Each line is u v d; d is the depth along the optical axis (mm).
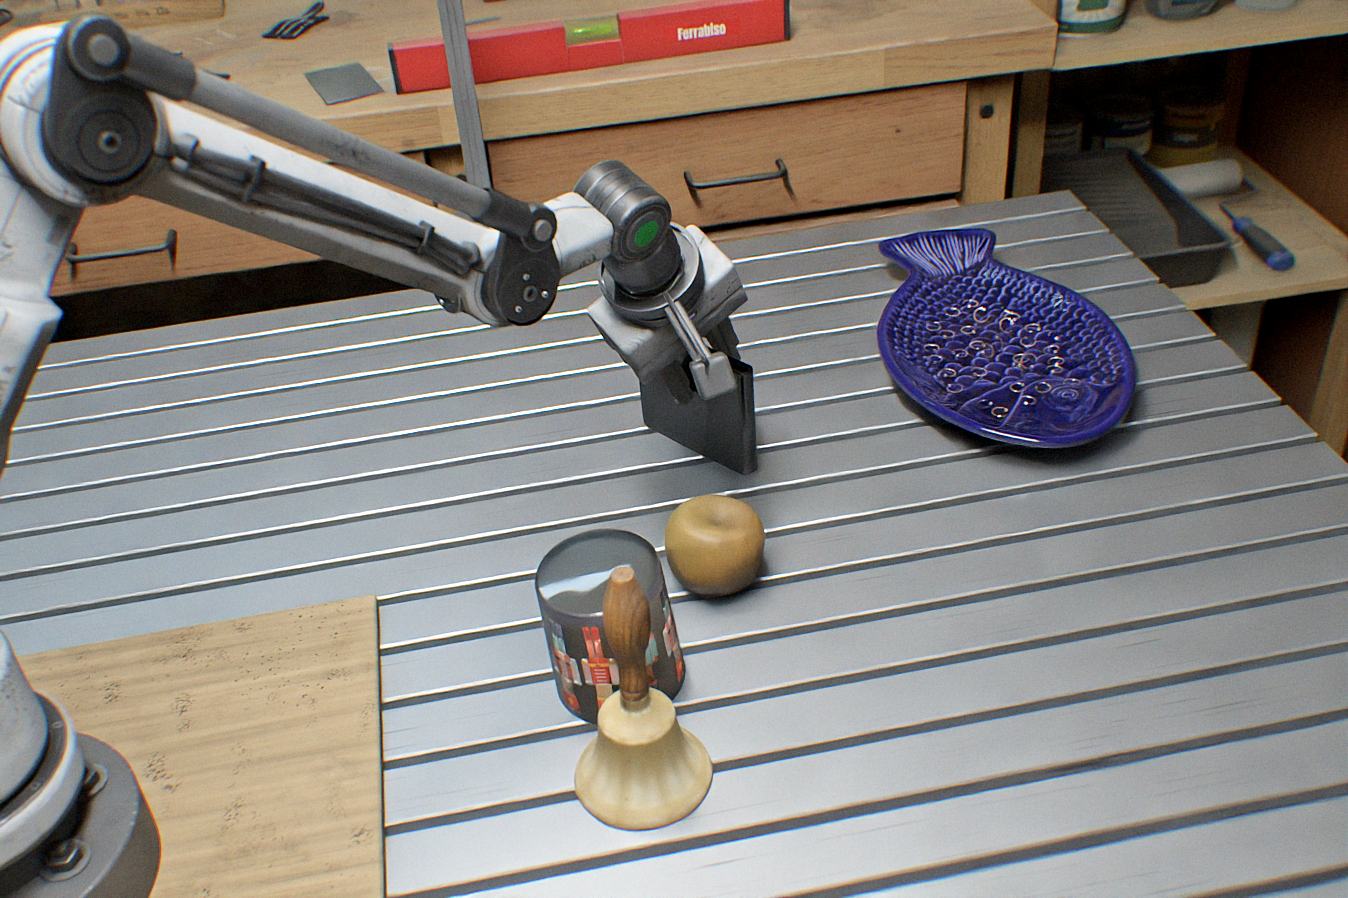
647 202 824
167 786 822
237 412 1177
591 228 815
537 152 1433
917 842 768
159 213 1407
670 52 1427
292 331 1290
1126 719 829
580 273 1335
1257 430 1052
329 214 687
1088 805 780
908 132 1485
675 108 1418
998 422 1061
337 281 2190
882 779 805
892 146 1491
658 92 1405
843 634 905
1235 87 2172
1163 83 2216
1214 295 1860
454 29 1160
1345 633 873
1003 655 879
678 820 791
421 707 879
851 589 940
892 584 941
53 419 1190
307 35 1574
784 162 1483
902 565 956
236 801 809
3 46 602
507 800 814
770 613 927
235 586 990
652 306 893
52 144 574
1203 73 2219
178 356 1261
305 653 907
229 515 1059
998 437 1020
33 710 701
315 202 685
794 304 1257
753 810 794
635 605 729
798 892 748
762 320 1238
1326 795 785
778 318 1239
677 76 1399
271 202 664
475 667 905
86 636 958
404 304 1310
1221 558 939
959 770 807
